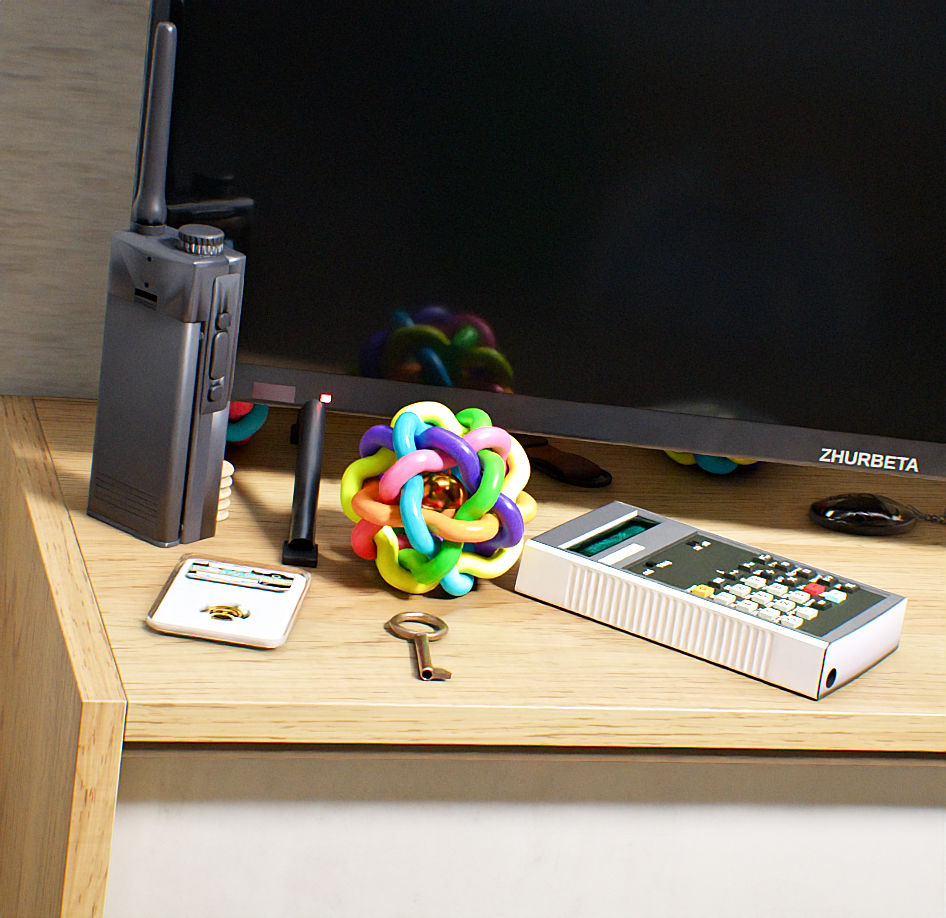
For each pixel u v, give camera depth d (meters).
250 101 1.257
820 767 1.210
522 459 1.242
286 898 1.166
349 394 1.306
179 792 1.136
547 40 1.254
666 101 1.265
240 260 1.225
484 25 1.250
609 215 1.282
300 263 1.283
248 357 1.297
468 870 1.184
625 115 1.267
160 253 1.214
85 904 1.114
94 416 1.408
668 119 1.268
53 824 1.142
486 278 1.289
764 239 1.289
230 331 1.230
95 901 1.114
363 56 1.253
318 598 1.215
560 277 1.291
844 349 1.308
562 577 1.235
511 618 1.223
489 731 1.133
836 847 1.227
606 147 1.271
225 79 1.253
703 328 1.302
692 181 1.278
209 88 1.254
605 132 1.269
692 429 1.319
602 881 1.203
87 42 1.376
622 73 1.260
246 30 1.246
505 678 1.158
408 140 1.266
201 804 1.140
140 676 1.111
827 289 1.298
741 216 1.285
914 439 1.325
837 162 1.278
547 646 1.197
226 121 1.260
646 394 1.312
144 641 1.145
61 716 1.135
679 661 1.201
